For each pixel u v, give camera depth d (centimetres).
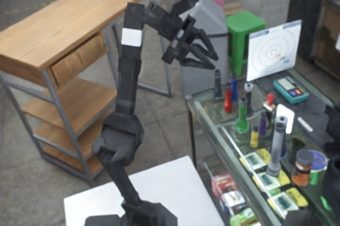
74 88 234.7
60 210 217.5
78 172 235.7
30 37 189.3
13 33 195.1
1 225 214.6
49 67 173.9
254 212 101.3
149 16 71.5
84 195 121.8
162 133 258.6
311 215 57.4
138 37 73.2
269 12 305.4
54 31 191.7
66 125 193.5
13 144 268.1
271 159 103.6
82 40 185.0
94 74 329.4
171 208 113.8
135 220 101.6
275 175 106.1
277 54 137.7
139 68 76.6
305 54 305.0
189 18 78.2
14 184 237.8
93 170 230.5
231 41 315.3
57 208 218.9
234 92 131.9
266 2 297.8
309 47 296.7
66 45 178.2
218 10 249.5
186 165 126.7
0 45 185.8
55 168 244.4
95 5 212.5
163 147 247.7
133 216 100.4
